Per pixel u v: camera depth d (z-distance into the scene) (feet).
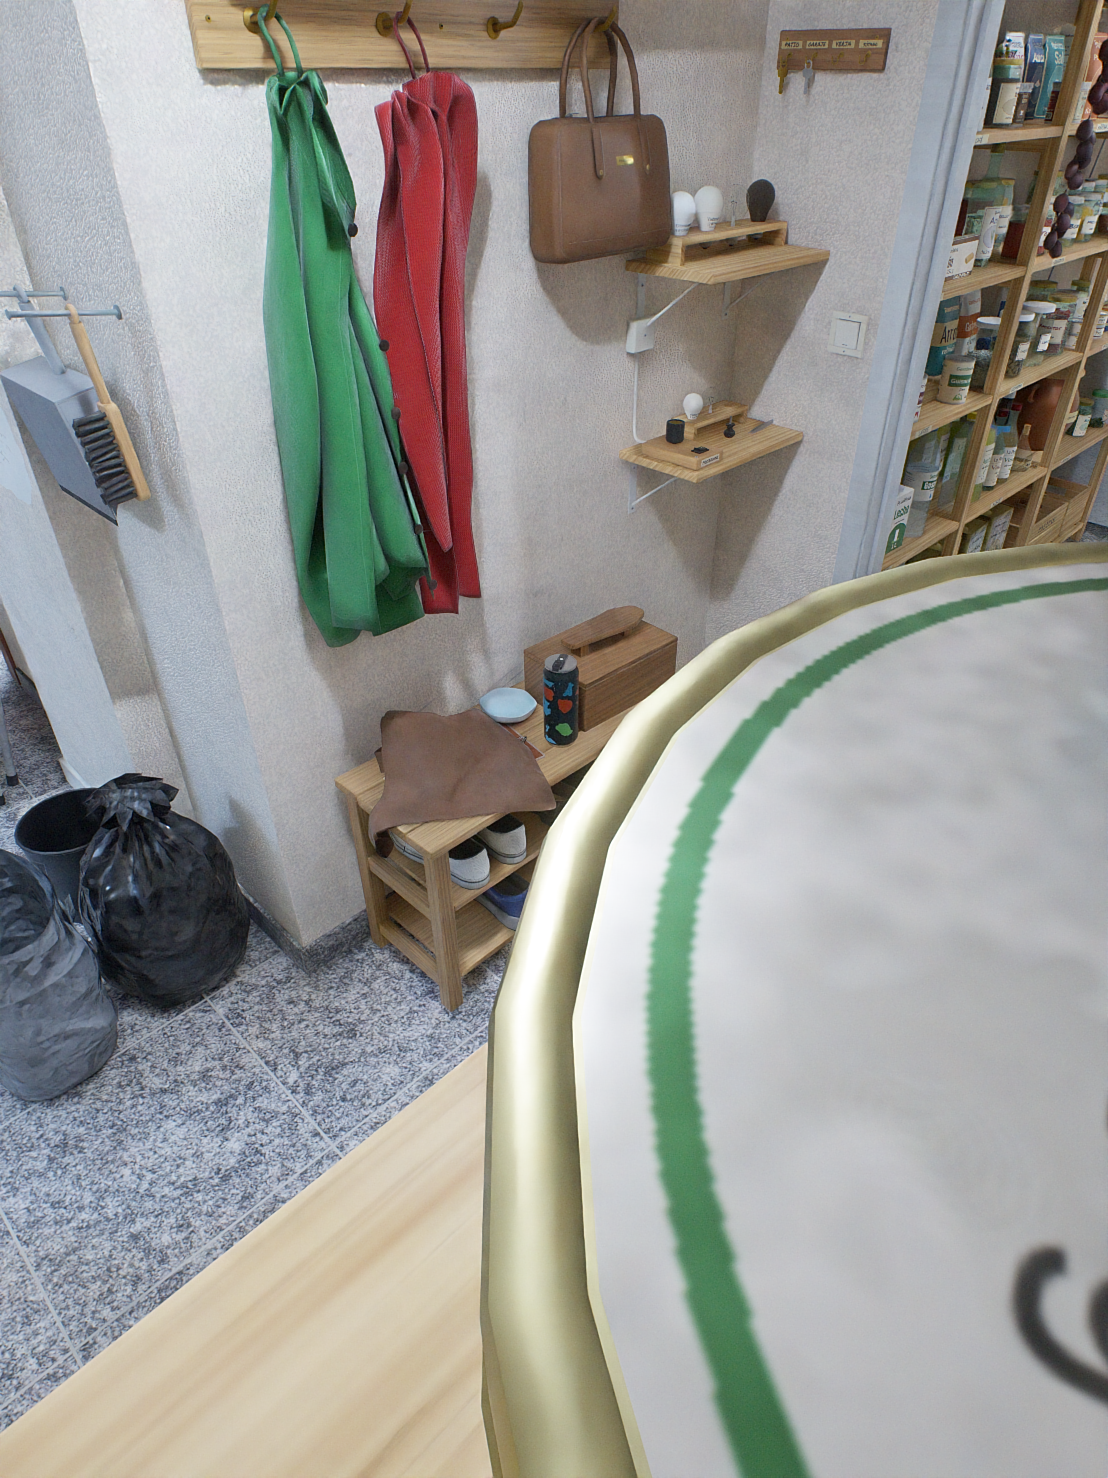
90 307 4.445
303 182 3.877
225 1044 6.055
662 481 7.122
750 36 5.867
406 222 4.466
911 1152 0.205
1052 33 8.507
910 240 5.825
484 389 5.519
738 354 7.075
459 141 4.476
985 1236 0.190
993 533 10.458
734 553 7.905
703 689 0.353
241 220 4.145
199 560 4.810
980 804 0.301
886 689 0.357
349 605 4.845
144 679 6.230
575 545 6.703
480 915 6.559
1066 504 11.563
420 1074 5.876
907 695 0.353
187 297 4.117
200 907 5.941
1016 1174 0.201
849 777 0.313
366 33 4.135
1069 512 11.800
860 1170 0.201
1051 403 10.366
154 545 5.183
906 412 6.507
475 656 6.433
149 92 3.696
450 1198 0.447
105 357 4.568
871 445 6.580
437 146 4.351
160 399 4.322
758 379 7.044
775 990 0.241
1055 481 12.294
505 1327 0.174
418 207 4.462
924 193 5.660
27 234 4.612
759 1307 0.179
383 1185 0.452
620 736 0.327
